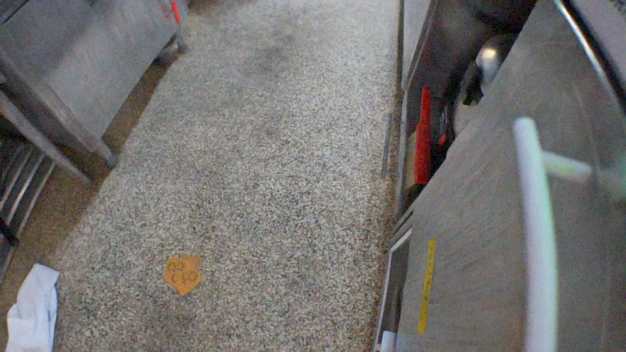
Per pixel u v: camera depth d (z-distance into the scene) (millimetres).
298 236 781
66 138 696
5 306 629
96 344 616
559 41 143
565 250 119
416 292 374
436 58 708
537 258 93
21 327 574
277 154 904
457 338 208
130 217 800
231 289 711
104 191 840
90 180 843
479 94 480
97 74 673
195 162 891
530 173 110
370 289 711
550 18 152
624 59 94
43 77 505
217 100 1013
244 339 651
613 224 90
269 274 731
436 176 407
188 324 663
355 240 775
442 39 654
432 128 755
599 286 89
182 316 672
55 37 505
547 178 148
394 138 933
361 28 1222
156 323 659
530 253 97
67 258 728
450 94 798
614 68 102
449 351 213
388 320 511
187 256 749
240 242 772
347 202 828
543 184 106
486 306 182
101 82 695
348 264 744
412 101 801
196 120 971
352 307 690
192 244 766
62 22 510
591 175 110
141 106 1010
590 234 104
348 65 1098
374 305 691
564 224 125
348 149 912
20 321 577
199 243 768
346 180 861
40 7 438
